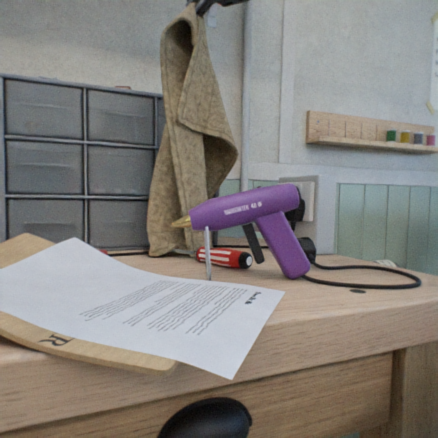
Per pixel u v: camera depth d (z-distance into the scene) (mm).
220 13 950
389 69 1192
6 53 769
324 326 354
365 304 389
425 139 1258
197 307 350
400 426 479
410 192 1264
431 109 1279
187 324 304
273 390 405
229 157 723
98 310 335
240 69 983
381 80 1182
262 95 1015
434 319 418
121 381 280
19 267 430
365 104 1163
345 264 618
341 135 1113
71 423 322
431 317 415
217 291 409
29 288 387
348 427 454
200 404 368
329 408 439
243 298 388
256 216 481
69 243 501
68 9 810
